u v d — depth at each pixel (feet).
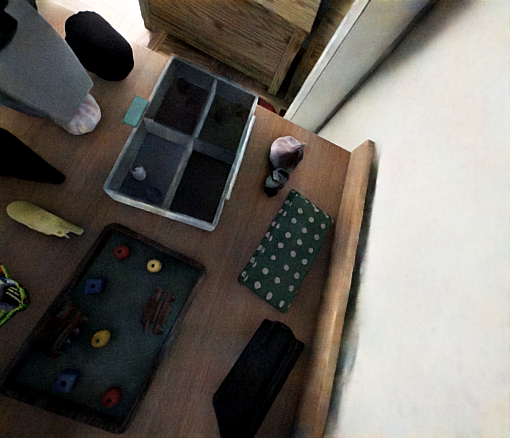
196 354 0.932
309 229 1.159
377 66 1.731
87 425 0.791
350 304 1.068
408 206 0.965
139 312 0.894
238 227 1.105
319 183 1.297
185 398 0.887
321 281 1.161
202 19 3.995
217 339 0.966
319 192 1.283
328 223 1.191
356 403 0.845
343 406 0.893
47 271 0.859
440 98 1.026
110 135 1.038
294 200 1.175
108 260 0.906
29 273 0.843
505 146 0.701
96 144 1.012
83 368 0.808
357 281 1.082
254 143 1.239
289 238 1.112
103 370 0.822
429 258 0.793
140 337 0.876
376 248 1.047
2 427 0.734
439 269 0.747
